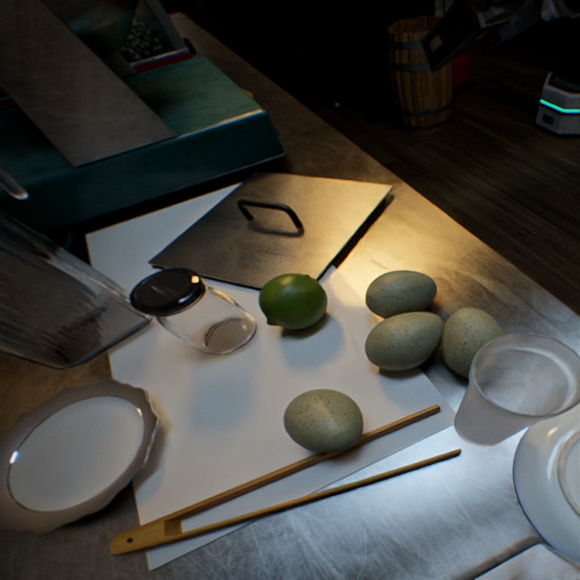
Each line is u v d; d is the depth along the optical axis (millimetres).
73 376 355
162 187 490
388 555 240
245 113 466
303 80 3016
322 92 2835
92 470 289
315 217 440
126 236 476
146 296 273
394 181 487
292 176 500
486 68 2762
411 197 462
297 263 396
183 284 277
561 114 1969
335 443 228
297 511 262
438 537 243
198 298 278
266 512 247
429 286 318
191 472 284
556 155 2008
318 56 2692
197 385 330
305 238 420
